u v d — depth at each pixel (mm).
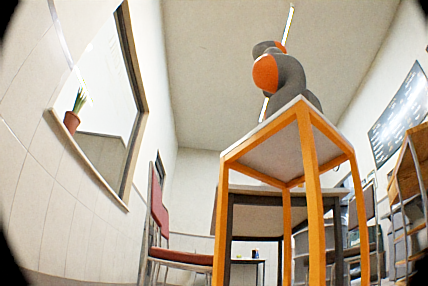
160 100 3487
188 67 3727
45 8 676
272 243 4615
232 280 4134
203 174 5420
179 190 5155
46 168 893
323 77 3594
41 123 837
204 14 2913
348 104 4025
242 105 4391
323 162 762
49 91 881
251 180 5422
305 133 474
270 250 4526
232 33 3144
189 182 5283
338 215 943
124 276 2027
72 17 949
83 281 1154
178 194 5101
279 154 734
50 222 890
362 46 2897
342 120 4268
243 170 789
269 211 1193
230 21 2982
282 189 909
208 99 4328
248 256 4441
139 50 2248
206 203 5043
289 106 552
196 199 5075
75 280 1047
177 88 4140
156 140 3460
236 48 3358
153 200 1042
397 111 2408
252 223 1424
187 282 4042
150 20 2424
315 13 2666
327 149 692
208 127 5037
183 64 3679
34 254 677
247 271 4255
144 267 833
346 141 648
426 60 1642
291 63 858
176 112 4699
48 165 914
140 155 2690
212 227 1585
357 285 2404
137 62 2285
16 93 607
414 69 1929
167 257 870
